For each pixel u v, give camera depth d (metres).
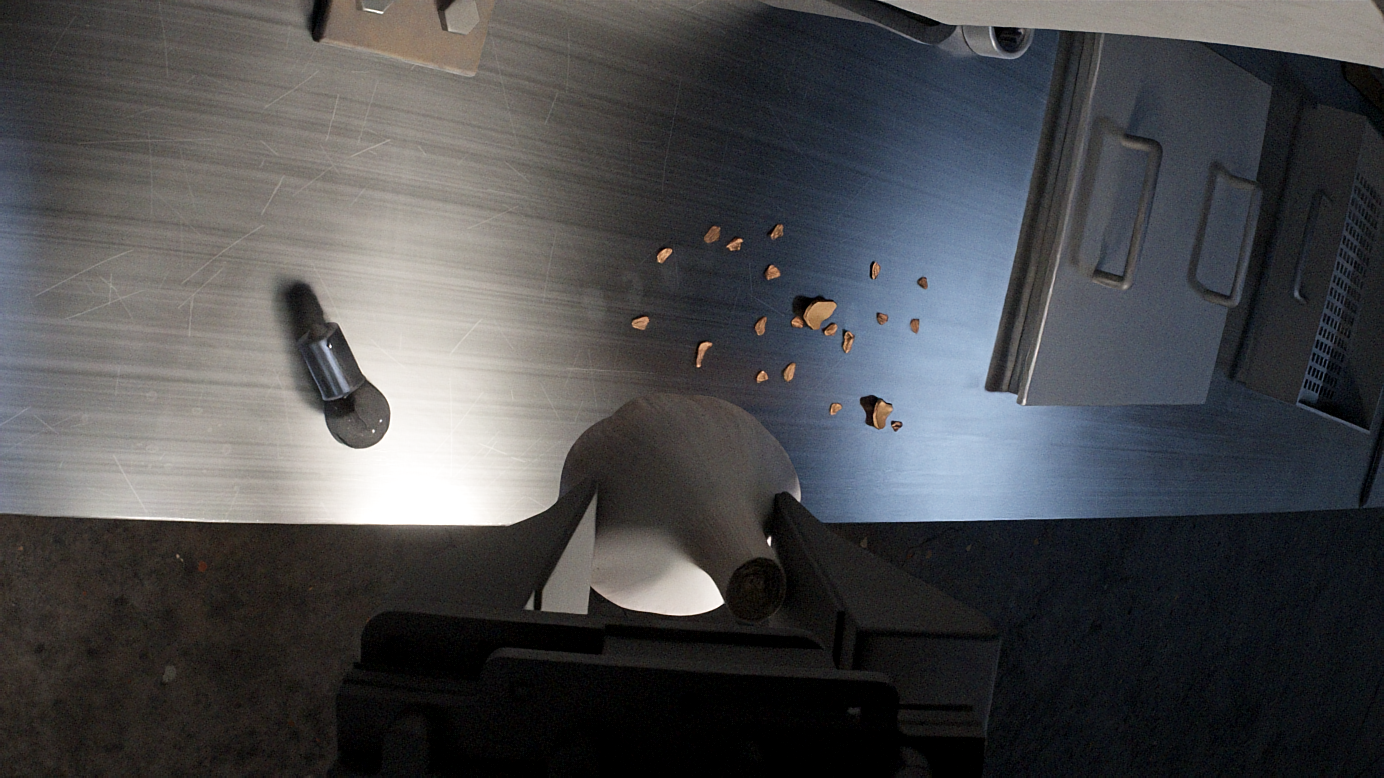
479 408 0.446
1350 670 4.351
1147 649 2.737
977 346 0.629
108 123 0.325
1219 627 3.030
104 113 0.323
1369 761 5.564
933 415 0.622
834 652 0.168
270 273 0.377
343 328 0.400
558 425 0.471
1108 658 2.602
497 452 0.457
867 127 0.528
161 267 0.351
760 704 0.141
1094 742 2.714
